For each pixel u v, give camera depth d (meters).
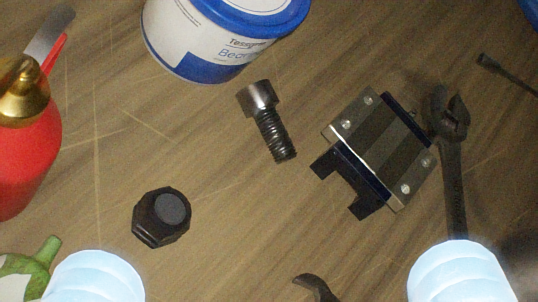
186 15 0.555
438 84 0.775
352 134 0.626
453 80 0.791
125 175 0.547
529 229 0.680
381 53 0.751
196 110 0.606
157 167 0.564
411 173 0.639
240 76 0.645
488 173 0.751
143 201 0.514
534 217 0.758
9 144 0.416
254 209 0.590
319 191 0.631
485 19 0.878
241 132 0.618
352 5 0.763
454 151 0.722
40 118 0.428
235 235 0.571
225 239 0.565
